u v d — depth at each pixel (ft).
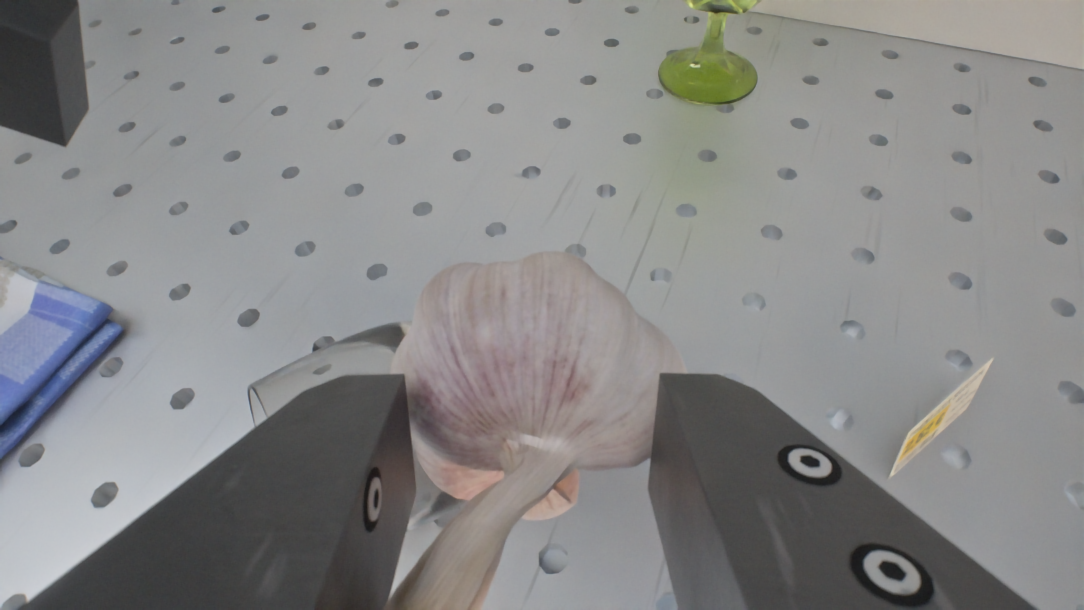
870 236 1.107
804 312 1.015
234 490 0.234
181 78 1.521
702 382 0.317
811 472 0.250
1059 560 0.768
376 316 1.050
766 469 0.253
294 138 1.353
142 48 1.620
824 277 1.057
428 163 1.281
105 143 1.378
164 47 1.616
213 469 0.245
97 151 1.362
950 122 1.287
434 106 1.398
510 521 0.293
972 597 0.195
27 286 1.023
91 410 0.964
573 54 1.498
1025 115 1.292
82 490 0.884
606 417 0.331
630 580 0.781
